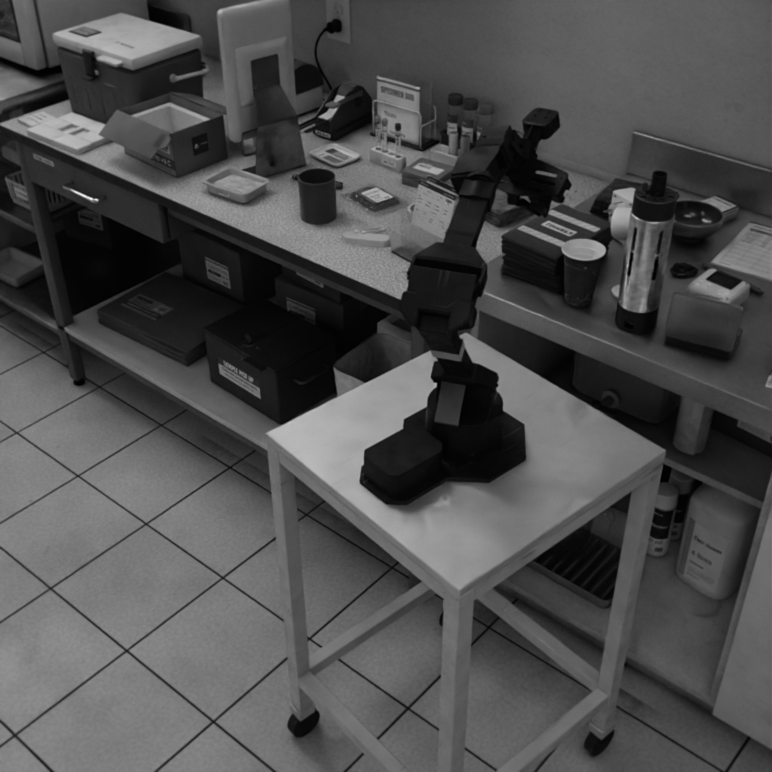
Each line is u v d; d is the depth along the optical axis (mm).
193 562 2655
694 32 2152
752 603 1928
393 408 1819
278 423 2739
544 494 1636
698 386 1745
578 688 2329
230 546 2700
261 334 2769
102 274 3560
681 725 2249
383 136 2492
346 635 2197
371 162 2551
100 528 2759
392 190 2424
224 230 2317
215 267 3207
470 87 2596
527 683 2342
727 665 2044
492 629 2471
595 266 1870
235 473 2932
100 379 3305
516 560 1551
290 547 1901
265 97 2409
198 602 2546
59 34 2713
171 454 3002
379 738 2233
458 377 1608
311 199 2254
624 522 2573
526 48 2437
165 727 2258
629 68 2286
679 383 1768
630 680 2346
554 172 1623
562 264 1950
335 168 2525
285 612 2019
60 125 2716
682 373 1757
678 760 2180
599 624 2313
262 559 2661
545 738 1989
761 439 2189
